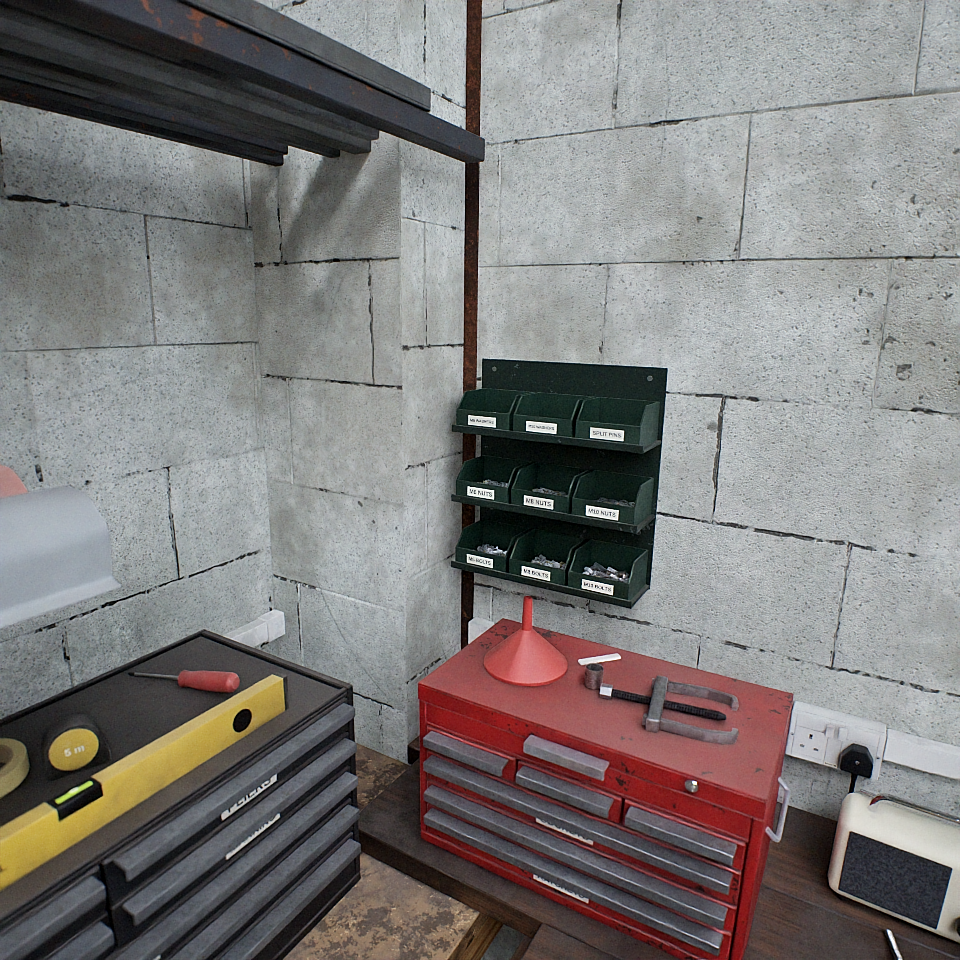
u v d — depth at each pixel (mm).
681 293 1147
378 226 1178
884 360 1014
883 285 993
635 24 1095
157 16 658
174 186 1178
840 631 1123
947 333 965
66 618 1117
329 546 1401
